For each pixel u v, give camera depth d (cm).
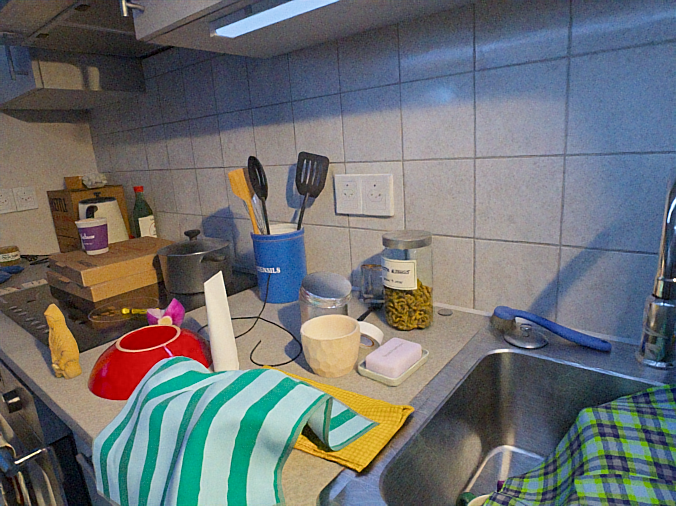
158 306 96.2
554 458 53.9
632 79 58.8
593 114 62.7
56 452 74.9
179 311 81.5
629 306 65.4
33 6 83.7
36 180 160.0
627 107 59.9
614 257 65.3
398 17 75.4
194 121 125.8
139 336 69.7
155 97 136.3
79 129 170.1
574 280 69.7
